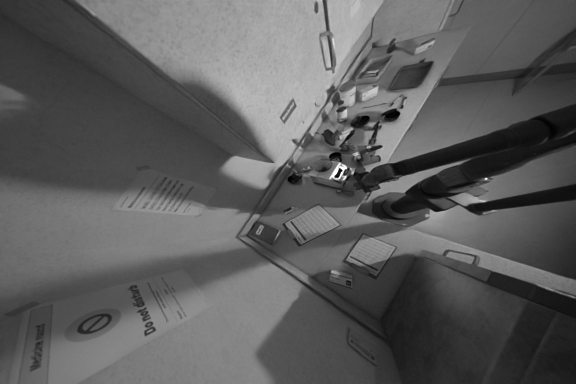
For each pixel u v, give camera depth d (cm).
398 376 41.5
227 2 25.1
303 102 52.3
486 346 25.1
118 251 49.5
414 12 94.1
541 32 110.0
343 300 67.7
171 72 23.9
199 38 24.5
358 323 58.5
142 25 19.8
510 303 25.4
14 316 25.5
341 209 85.2
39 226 36.5
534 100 127.5
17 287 29.7
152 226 57.0
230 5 25.5
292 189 105.4
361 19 55.1
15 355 21.5
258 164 85.8
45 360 22.1
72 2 16.4
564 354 20.9
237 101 34.3
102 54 24.3
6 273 31.4
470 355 26.4
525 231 105.3
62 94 30.7
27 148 30.6
